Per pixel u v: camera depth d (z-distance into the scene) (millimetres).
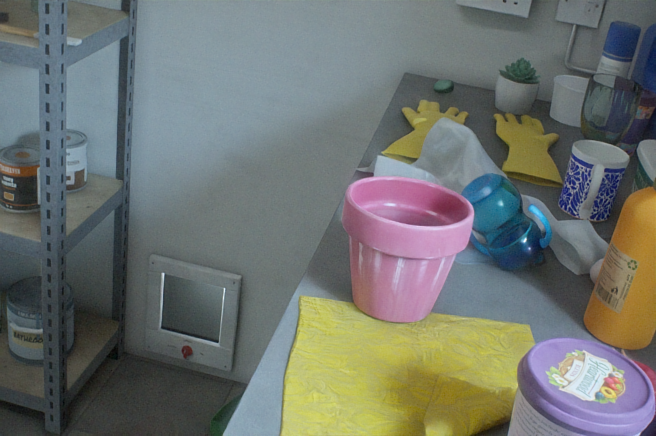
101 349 2118
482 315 967
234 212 2028
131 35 1864
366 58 1802
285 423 755
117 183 2029
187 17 1849
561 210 1264
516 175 1354
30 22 1691
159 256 2119
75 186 1952
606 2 1652
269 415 762
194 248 2095
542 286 1048
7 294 1993
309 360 843
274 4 1796
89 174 2051
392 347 884
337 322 911
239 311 2144
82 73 1960
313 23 1795
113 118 1992
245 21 1825
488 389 835
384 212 974
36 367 2015
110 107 1981
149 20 1871
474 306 982
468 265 1069
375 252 877
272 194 1986
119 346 2233
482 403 801
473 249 1108
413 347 889
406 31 1760
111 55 1925
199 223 2061
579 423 646
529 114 1659
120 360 2246
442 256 868
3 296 2254
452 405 804
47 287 1783
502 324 955
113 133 2009
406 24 1754
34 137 2060
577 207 1241
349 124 1872
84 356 2080
